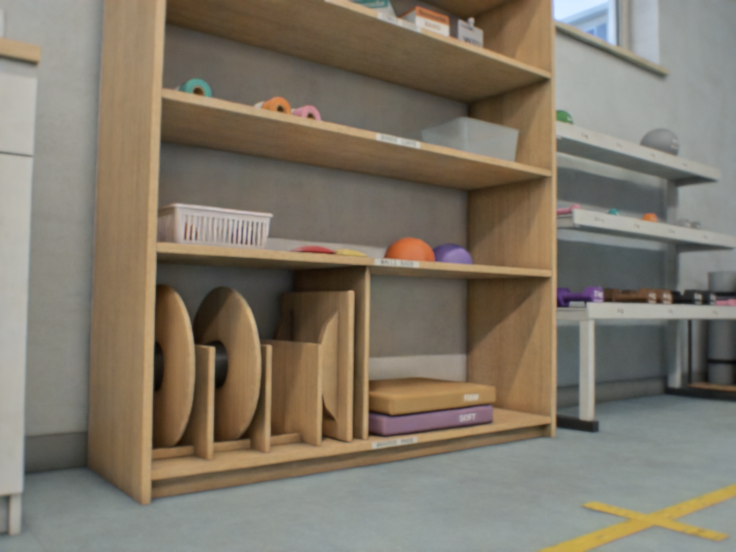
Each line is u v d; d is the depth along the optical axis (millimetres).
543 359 2304
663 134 3137
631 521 1352
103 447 1649
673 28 3698
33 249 1706
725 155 4029
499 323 2466
